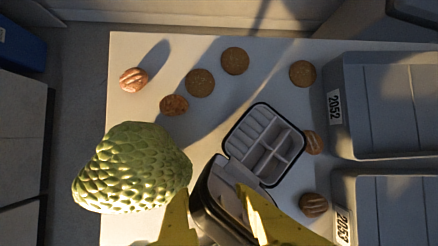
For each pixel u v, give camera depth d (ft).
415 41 2.215
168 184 0.401
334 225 0.670
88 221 3.302
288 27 3.900
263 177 0.668
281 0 3.175
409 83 0.765
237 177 0.570
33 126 2.862
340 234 0.637
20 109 2.668
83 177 0.348
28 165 2.780
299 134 0.621
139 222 0.643
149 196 0.374
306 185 0.707
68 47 3.559
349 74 0.745
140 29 3.715
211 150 0.688
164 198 0.406
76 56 3.556
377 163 0.741
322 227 0.697
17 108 2.627
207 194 0.284
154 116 0.682
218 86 0.714
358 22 2.363
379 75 0.756
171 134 0.681
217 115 0.703
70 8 3.321
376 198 0.703
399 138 0.737
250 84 0.726
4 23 2.769
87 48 3.588
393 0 1.882
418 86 0.767
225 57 0.711
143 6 3.288
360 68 0.751
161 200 0.399
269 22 3.724
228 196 0.418
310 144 0.665
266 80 0.733
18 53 2.975
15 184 2.595
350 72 0.746
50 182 3.309
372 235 0.690
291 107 0.731
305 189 0.705
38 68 3.333
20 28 3.008
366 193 0.704
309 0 3.181
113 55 0.690
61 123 3.418
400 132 0.740
